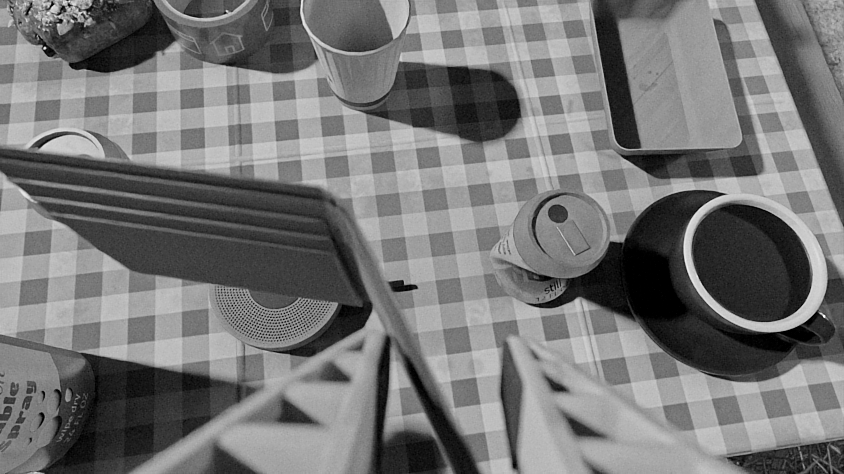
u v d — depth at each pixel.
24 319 0.435
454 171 0.496
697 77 0.523
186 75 0.511
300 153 0.492
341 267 0.126
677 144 0.515
